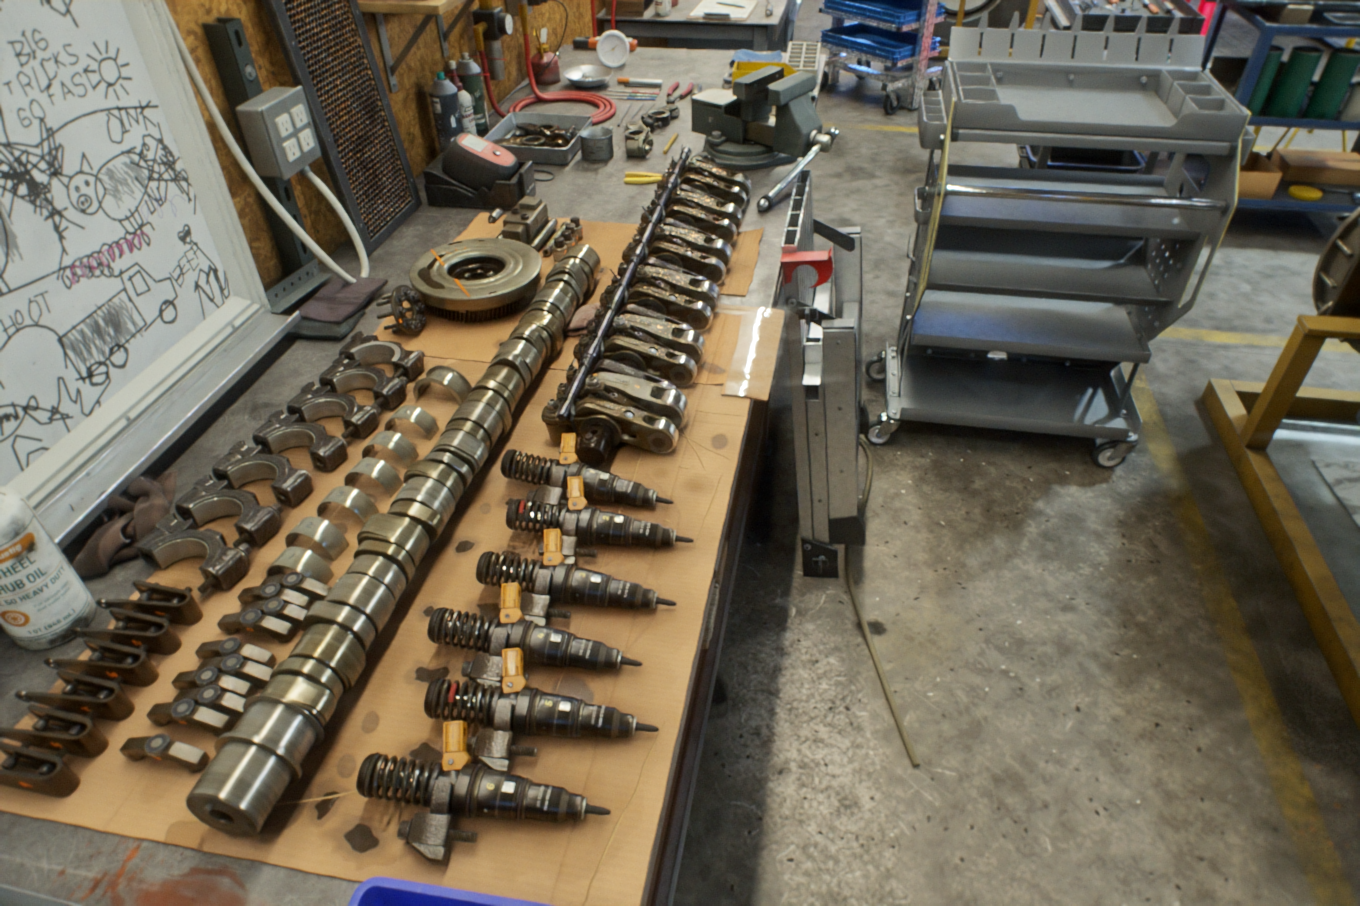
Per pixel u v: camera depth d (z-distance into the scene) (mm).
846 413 1861
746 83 1929
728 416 1291
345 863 776
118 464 1166
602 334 1343
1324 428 2687
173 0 1270
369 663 947
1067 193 2040
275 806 819
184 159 1260
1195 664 2024
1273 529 2317
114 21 1118
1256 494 2425
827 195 4169
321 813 813
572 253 1561
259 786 763
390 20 1861
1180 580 2228
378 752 816
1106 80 2264
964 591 2208
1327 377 2934
